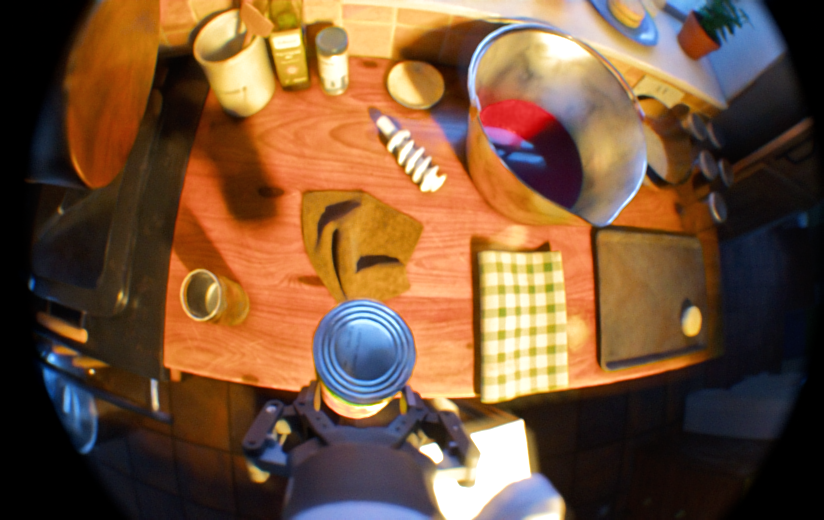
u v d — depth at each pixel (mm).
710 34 581
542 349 588
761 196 865
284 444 1255
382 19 594
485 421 830
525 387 566
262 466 162
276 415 200
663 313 661
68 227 445
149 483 1046
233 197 577
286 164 607
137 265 514
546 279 614
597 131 632
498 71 598
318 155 620
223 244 556
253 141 606
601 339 606
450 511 625
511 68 608
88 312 437
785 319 1904
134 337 483
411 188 633
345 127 640
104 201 475
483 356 561
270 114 624
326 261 568
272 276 559
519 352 575
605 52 597
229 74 492
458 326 590
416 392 271
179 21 512
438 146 660
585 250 661
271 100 631
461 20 593
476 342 588
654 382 1573
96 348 455
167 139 577
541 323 599
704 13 529
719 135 686
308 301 560
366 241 592
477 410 884
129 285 486
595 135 638
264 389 1299
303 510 105
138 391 1087
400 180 633
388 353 260
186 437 1167
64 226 443
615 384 1538
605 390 1523
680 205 741
